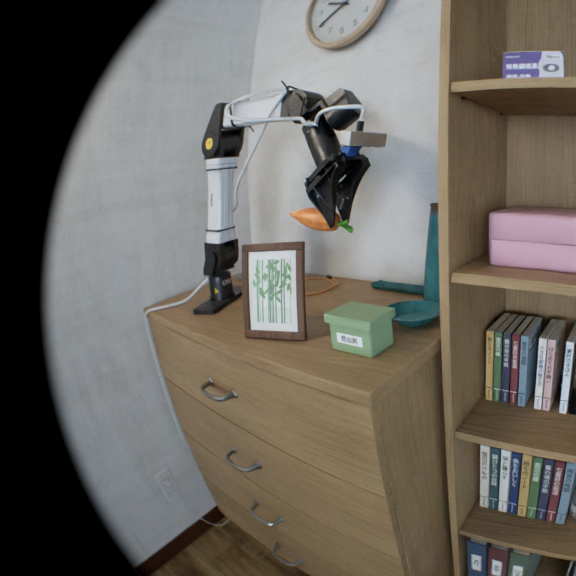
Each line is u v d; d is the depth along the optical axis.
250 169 1.095
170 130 0.777
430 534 0.727
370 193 0.951
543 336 0.724
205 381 0.672
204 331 0.655
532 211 0.644
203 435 0.812
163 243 0.842
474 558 0.786
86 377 0.596
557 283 0.552
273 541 0.857
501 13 0.664
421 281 0.965
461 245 0.633
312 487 0.640
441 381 0.708
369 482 0.562
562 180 0.760
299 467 0.634
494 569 0.776
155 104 0.696
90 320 0.616
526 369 0.744
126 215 0.702
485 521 0.803
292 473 0.654
